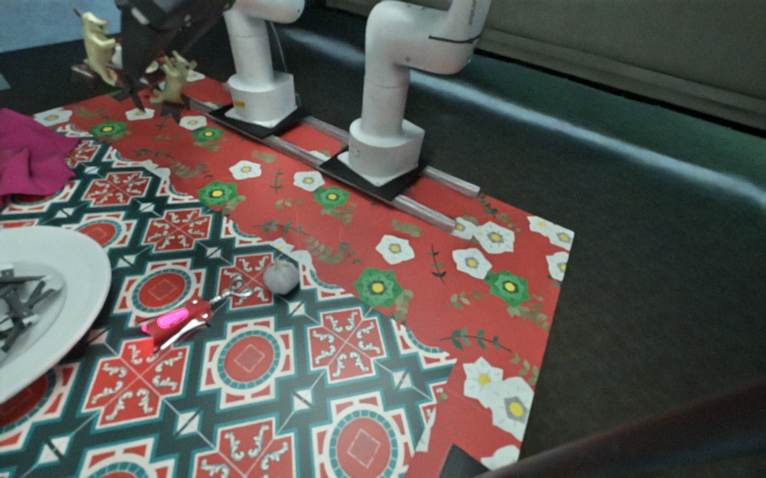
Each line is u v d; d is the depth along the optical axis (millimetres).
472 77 3518
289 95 766
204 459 322
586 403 1207
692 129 3103
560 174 2309
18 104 2265
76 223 516
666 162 2588
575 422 1156
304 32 4066
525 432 1118
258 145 727
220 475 315
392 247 550
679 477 1068
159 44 268
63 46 3041
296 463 327
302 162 697
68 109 755
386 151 589
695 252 1861
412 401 379
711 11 1115
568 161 2448
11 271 417
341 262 517
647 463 132
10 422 328
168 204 566
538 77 3728
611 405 1210
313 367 395
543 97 3310
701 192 2322
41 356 341
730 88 1194
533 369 423
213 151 694
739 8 1078
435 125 2649
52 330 367
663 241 1902
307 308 450
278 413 357
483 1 398
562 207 2038
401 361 411
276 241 534
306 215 584
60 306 400
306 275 489
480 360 425
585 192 2180
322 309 451
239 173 650
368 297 476
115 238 503
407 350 422
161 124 749
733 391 104
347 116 2611
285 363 395
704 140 2953
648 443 128
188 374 376
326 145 754
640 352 1377
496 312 479
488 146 2491
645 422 132
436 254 548
